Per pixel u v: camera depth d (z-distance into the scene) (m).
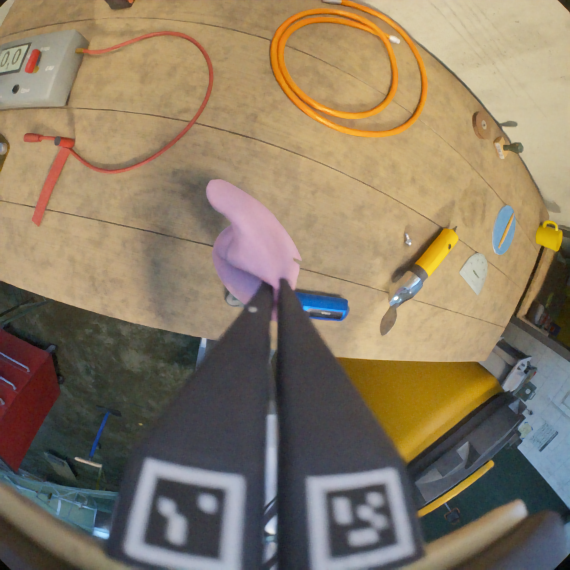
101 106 0.215
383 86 0.282
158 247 0.322
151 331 1.327
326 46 0.242
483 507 1.642
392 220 0.382
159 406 1.593
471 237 0.442
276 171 0.315
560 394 1.297
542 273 0.631
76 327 1.196
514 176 0.404
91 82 0.191
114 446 1.745
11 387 0.683
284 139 0.298
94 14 0.128
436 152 0.345
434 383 0.961
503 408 0.664
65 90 0.170
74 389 1.376
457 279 0.480
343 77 0.269
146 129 0.250
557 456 0.980
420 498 0.640
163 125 0.254
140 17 0.162
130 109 0.231
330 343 0.462
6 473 0.728
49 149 0.212
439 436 0.764
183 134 0.263
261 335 0.063
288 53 0.241
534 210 0.473
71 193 0.253
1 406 0.553
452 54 0.237
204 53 0.215
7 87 0.104
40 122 0.186
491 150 0.362
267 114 0.279
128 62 0.196
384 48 0.250
